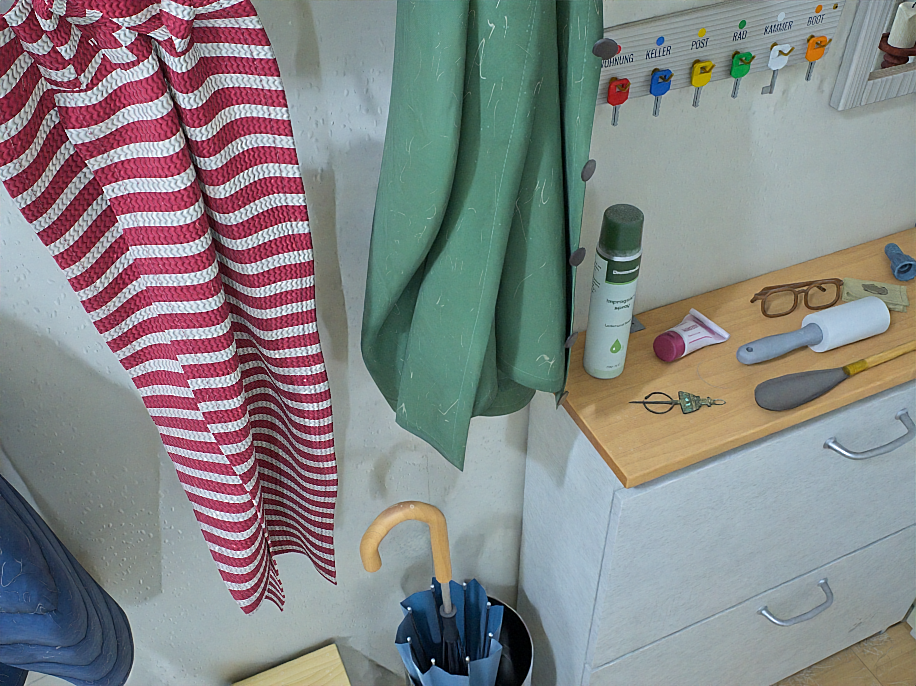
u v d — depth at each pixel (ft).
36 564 2.200
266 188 2.173
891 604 5.615
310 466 3.008
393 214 2.371
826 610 5.159
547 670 4.890
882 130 3.925
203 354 2.288
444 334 2.567
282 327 2.456
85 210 2.036
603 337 3.496
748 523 3.984
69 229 2.013
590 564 3.855
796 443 3.704
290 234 2.276
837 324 3.664
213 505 2.719
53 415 2.991
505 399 3.212
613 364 3.589
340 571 4.233
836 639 5.578
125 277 2.220
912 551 5.162
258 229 2.206
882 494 4.440
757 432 3.436
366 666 4.880
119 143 1.943
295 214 2.248
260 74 1.937
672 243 3.793
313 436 2.851
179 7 1.755
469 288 2.412
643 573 3.845
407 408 2.917
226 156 2.043
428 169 2.146
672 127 3.381
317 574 4.170
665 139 3.404
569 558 4.075
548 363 2.720
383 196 2.418
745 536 4.056
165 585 3.762
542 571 4.489
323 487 3.111
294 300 2.406
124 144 1.948
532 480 4.244
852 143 3.892
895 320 3.921
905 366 3.690
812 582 4.782
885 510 4.589
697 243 3.863
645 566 3.811
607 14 2.945
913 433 3.843
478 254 2.347
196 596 3.893
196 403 2.434
